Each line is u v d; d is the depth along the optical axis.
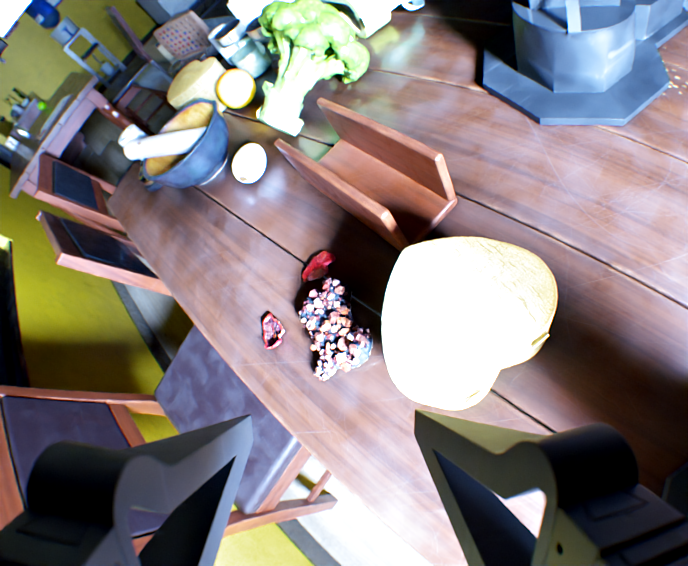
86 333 1.127
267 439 0.650
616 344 0.236
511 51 0.365
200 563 0.070
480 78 0.379
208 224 0.468
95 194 1.325
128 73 2.043
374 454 0.279
